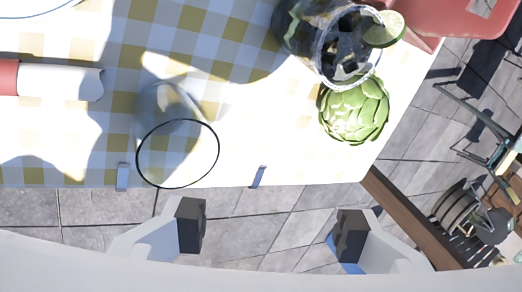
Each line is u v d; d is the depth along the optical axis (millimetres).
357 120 346
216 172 416
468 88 2208
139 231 93
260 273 74
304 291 69
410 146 2277
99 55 249
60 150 283
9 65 192
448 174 3253
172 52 284
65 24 215
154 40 267
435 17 311
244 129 392
